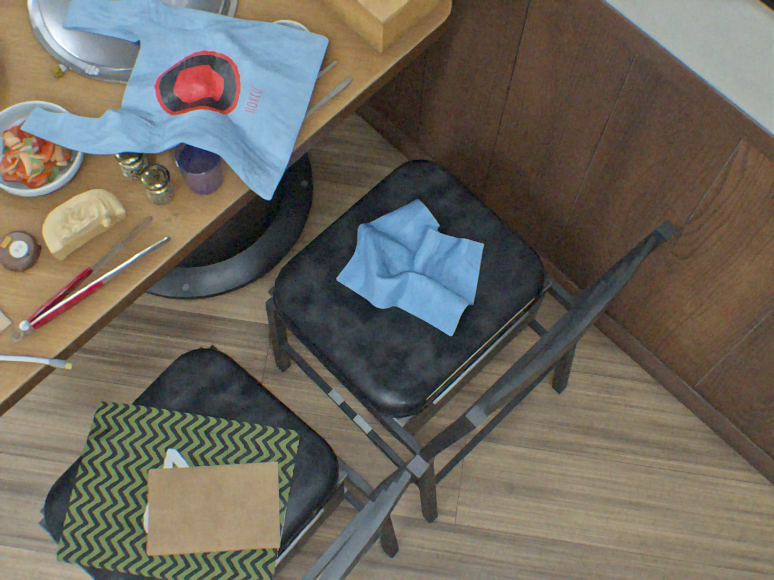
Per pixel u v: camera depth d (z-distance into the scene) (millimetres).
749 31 1425
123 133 1678
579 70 1786
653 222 1945
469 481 2300
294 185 2506
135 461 1834
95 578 1778
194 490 1819
